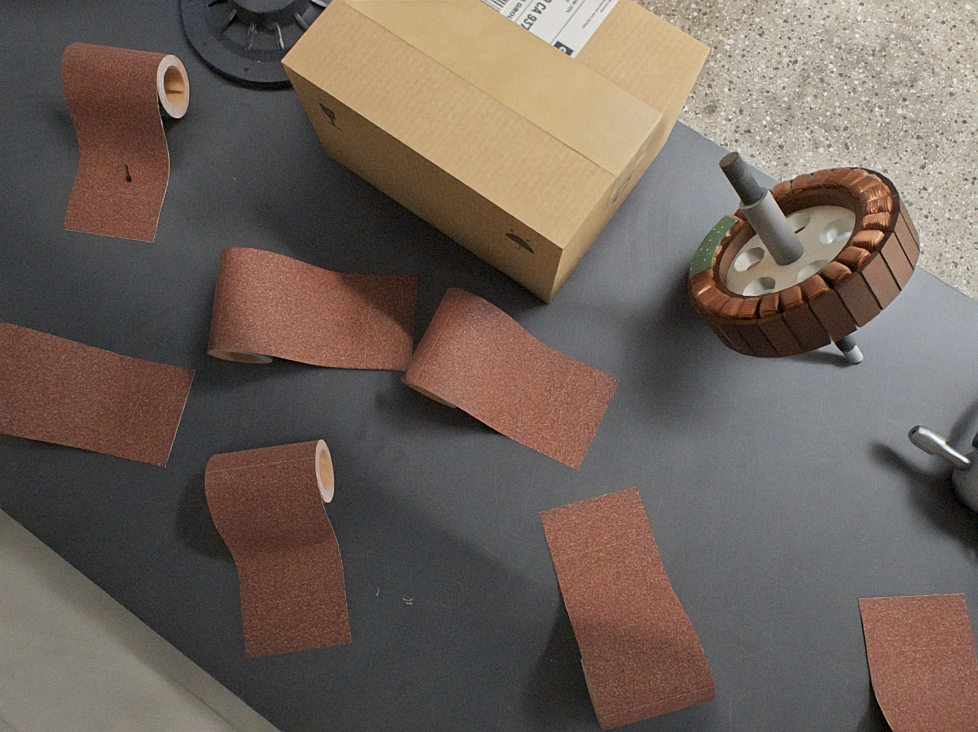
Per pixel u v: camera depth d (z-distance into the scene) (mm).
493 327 419
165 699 431
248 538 414
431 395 441
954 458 411
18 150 485
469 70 374
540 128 368
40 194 479
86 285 466
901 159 697
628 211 470
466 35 378
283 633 422
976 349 449
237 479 397
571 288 460
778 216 370
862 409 443
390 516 434
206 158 482
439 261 465
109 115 461
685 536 430
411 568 428
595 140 366
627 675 376
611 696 372
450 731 411
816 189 397
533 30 379
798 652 416
